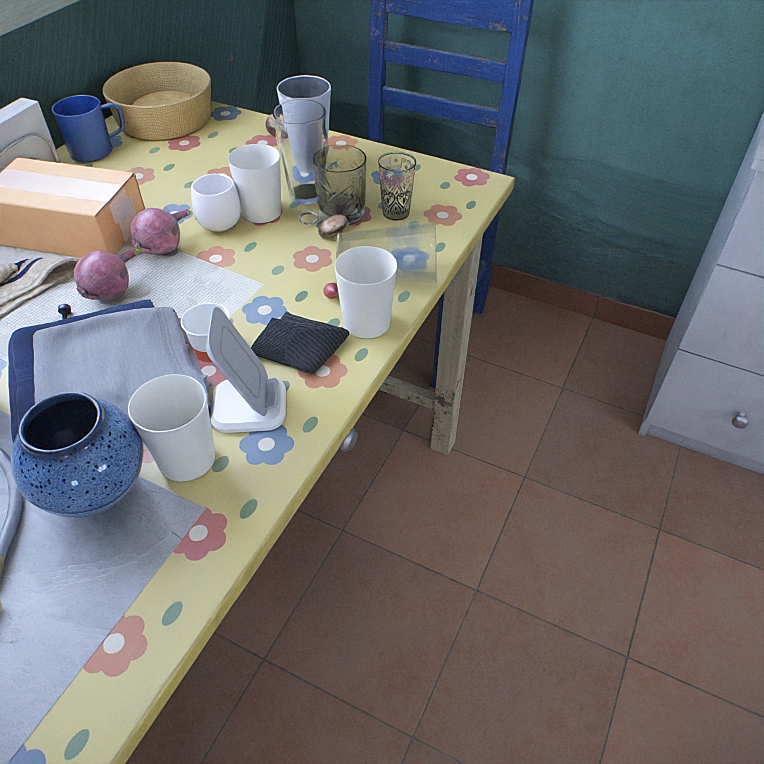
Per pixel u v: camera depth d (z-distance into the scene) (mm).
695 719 1303
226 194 1037
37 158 1153
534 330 2039
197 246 1065
